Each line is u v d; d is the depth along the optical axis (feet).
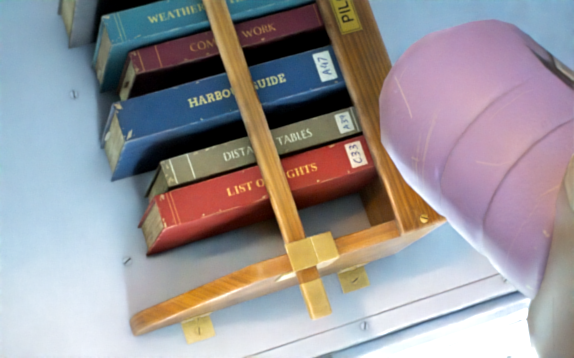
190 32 3.939
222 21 3.839
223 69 4.124
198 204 3.761
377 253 4.103
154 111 3.784
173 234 3.889
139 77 3.890
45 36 4.277
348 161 3.883
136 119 3.767
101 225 4.168
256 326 4.192
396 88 0.449
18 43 4.253
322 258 3.722
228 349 4.156
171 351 4.119
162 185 3.900
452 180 0.429
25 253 4.099
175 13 3.871
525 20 4.644
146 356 4.100
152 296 4.148
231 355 4.154
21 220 4.121
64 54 4.276
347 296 4.276
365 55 3.899
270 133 3.792
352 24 3.912
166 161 3.783
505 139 0.417
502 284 4.393
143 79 3.926
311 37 4.100
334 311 4.255
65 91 4.247
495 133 0.419
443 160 0.433
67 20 4.189
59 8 4.233
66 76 4.260
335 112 3.923
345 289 4.273
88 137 4.227
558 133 0.411
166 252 4.190
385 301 4.297
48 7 4.302
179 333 4.137
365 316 4.273
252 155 3.839
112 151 4.065
